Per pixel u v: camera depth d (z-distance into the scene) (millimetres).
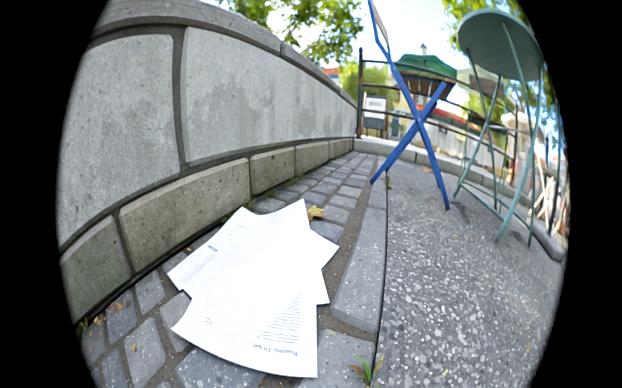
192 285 226
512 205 238
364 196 653
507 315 108
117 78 83
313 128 894
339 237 404
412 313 204
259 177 555
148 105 177
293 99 667
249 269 281
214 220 398
